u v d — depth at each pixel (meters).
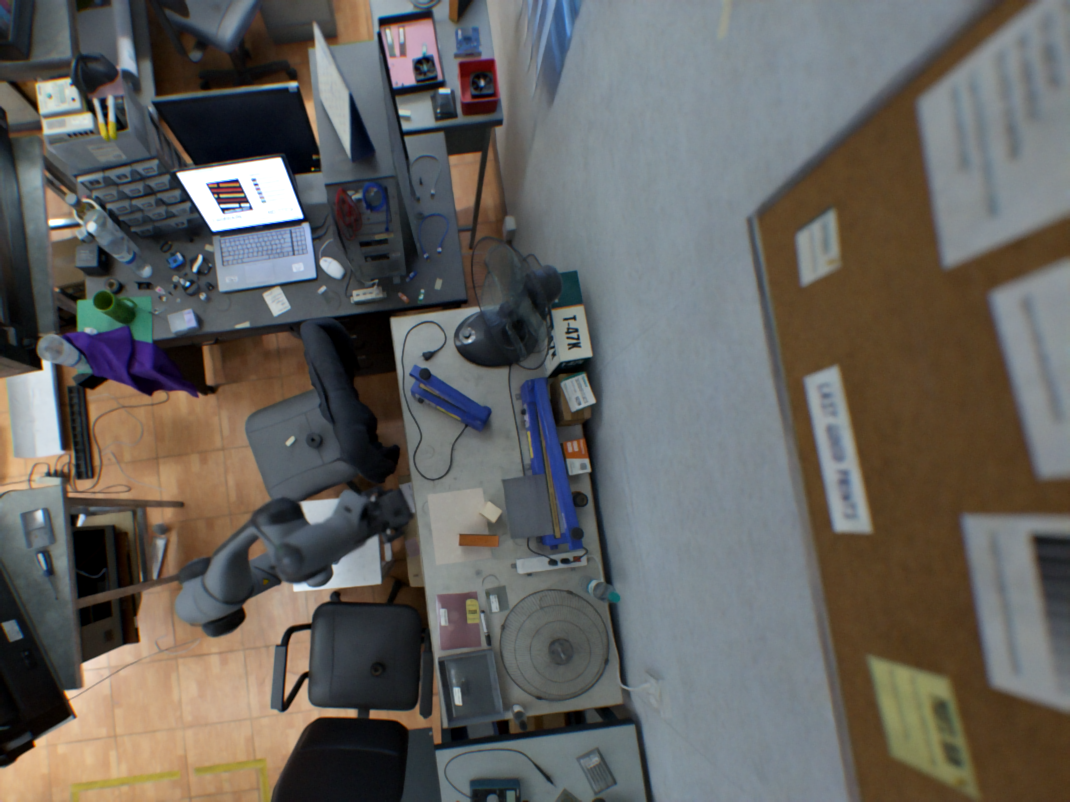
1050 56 0.347
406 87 1.448
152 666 2.109
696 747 1.033
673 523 1.006
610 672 1.368
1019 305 0.383
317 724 1.535
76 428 2.172
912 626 0.507
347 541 0.723
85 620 1.610
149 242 1.451
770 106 0.614
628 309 1.084
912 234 0.456
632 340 1.082
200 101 1.126
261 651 2.111
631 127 0.967
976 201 0.402
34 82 2.052
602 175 1.128
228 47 1.839
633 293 1.050
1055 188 0.353
